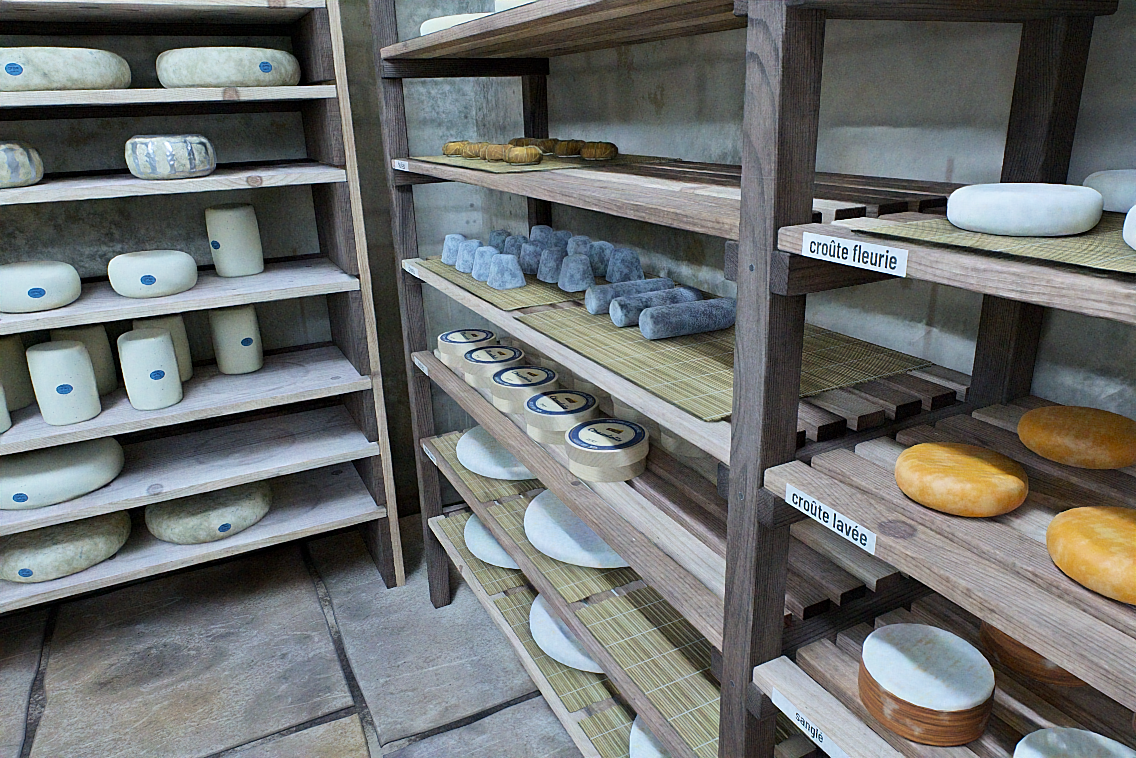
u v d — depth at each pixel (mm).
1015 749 685
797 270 701
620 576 1440
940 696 737
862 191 935
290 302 2427
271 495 2288
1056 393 953
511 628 1695
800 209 711
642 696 1156
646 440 1301
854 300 1215
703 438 867
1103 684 503
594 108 1840
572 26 1169
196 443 2278
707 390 979
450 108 2474
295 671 2032
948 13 733
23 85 1671
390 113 1821
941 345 1088
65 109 2003
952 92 1009
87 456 2002
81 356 1889
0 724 1886
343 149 1957
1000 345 926
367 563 2506
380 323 2572
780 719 1097
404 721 1854
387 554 2330
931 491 678
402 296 1964
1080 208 566
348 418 2426
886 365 1048
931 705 732
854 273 733
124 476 2083
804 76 672
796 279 703
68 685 2009
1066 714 799
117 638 2184
